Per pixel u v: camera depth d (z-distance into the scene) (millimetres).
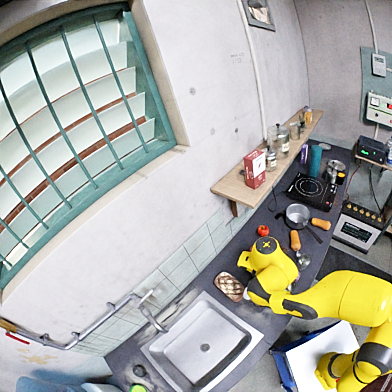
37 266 346
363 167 1347
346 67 882
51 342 392
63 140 408
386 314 127
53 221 442
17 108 273
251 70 673
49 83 312
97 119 432
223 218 896
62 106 369
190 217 732
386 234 1267
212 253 949
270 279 441
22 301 304
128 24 331
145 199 549
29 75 262
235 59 581
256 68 671
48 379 360
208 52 487
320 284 294
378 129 983
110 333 605
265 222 1072
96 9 238
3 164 299
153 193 563
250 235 1034
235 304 751
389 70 520
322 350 475
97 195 505
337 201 995
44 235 404
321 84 1210
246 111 750
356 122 1157
